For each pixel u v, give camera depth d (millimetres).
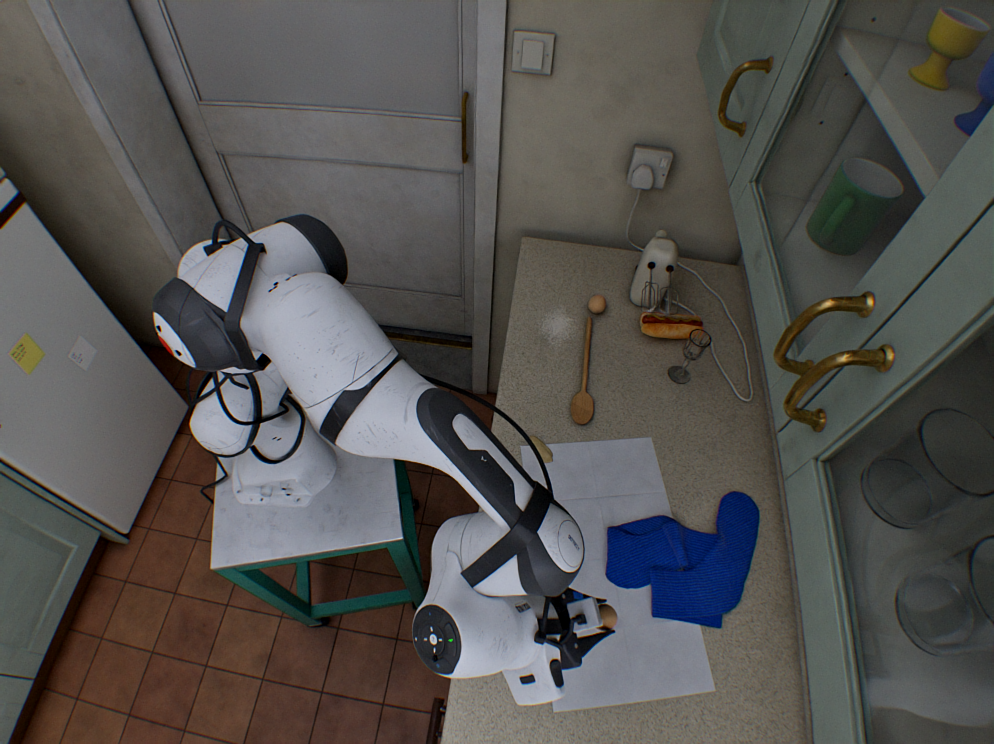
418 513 1923
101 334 1553
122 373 1669
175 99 1564
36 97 1292
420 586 1425
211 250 542
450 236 1915
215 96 1560
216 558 1011
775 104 588
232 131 1644
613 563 931
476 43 1068
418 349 2339
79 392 1492
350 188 1795
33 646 1420
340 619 1712
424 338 2367
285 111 1562
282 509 1072
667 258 1145
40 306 1312
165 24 1362
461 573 559
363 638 1682
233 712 1542
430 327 2361
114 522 1705
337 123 1577
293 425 915
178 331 484
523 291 1311
